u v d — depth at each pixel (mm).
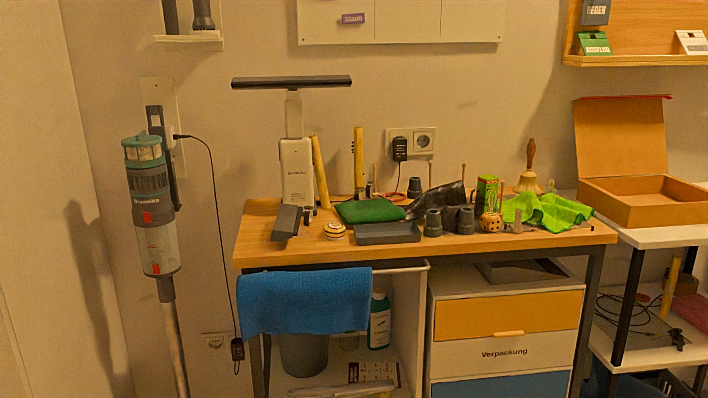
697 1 1350
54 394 1058
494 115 1410
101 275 1340
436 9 1277
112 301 1408
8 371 928
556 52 1372
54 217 1099
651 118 1441
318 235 1147
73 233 1187
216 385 1595
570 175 1506
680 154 1532
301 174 1220
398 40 1291
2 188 910
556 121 1441
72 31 1198
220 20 1227
